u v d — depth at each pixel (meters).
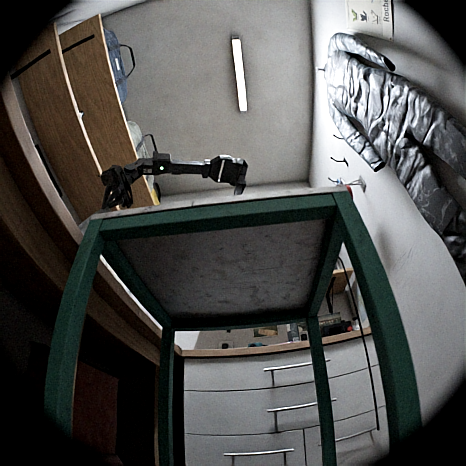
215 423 0.726
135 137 1.381
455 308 0.491
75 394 0.406
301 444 0.624
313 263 0.550
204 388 0.837
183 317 0.729
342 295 1.514
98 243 0.400
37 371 0.394
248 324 0.709
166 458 0.415
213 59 1.522
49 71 0.612
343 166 1.412
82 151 0.906
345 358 0.854
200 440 0.671
